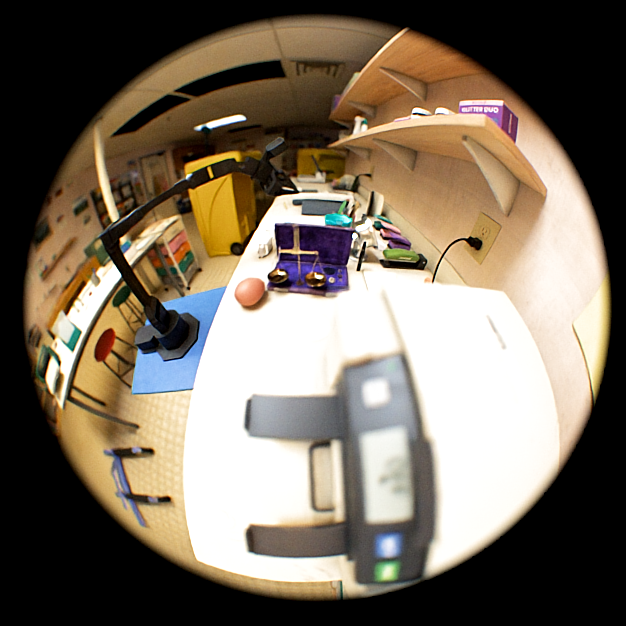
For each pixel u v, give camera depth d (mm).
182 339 477
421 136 224
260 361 292
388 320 169
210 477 145
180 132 1662
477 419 81
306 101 1538
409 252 483
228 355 293
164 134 1324
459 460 63
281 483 160
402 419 110
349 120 1069
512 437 57
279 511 126
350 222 530
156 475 449
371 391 133
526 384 88
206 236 1804
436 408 94
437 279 482
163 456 582
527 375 95
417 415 106
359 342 151
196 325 534
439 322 147
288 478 167
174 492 416
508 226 200
